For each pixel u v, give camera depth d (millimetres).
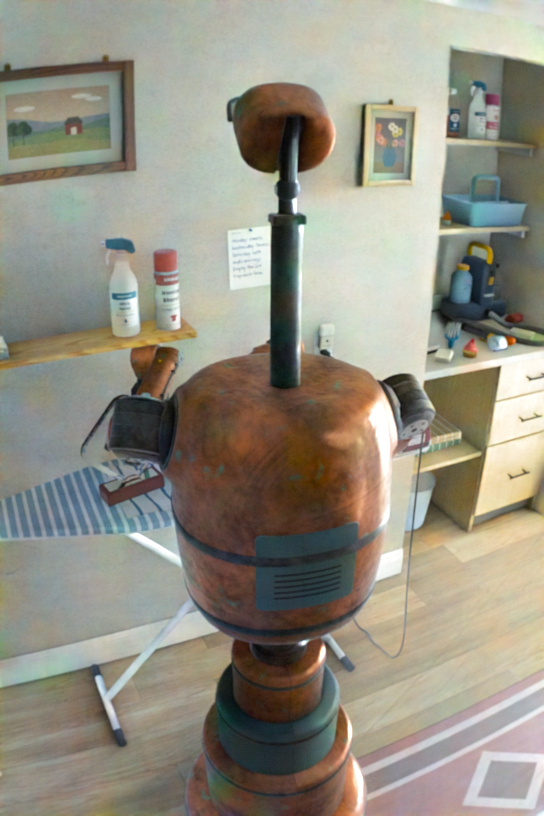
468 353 2671
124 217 1747
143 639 2391
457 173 2983
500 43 1996
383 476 1146
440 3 1844
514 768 1934
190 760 1990
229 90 1714
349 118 1901
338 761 1504
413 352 2391
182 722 2131
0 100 1458
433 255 2250
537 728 2078
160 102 1649
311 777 1458
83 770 1917
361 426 1077
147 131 1670
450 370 2593
